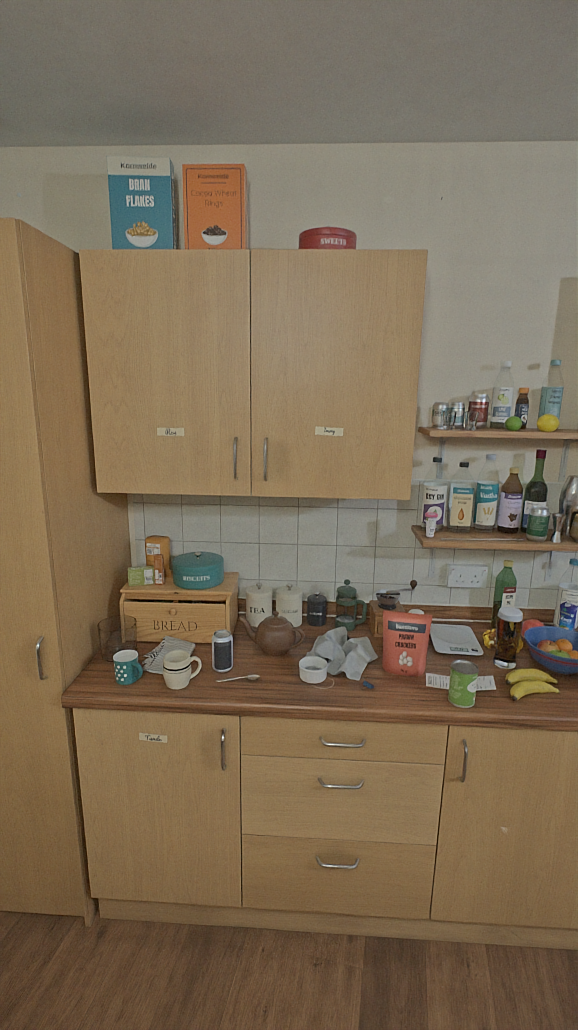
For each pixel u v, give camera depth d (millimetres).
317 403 1535
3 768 1571
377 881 1593
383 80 1314
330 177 1675
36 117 1517
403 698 1486
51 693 1499
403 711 1430
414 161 1651
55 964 1615
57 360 1412
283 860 1594
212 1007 1508
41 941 1681
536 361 1773
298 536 1967
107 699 1471
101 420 1583
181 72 1292
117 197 1562
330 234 1498
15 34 1162
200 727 1498
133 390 1556
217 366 1526
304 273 1453
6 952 1647
